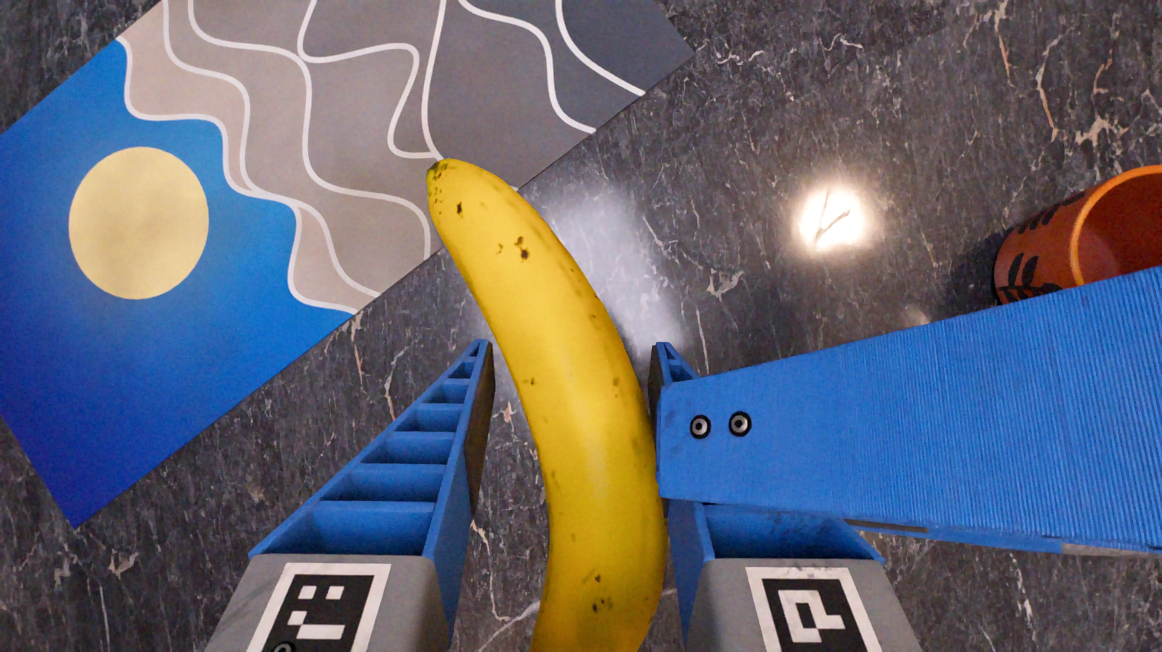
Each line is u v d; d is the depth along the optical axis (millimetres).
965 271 390
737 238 404
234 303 434
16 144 453
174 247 439
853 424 82
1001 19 391
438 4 424
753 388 95
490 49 420
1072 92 386
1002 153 389
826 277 398
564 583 161
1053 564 381
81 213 447
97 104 448
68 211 448
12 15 459
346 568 104
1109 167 383
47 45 455
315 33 432
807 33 402
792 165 401
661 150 410
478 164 419
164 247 440
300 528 115
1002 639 383
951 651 386
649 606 161
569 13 415
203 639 434
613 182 413
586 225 414
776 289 401
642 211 410
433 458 138
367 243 425
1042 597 381
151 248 441
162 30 444
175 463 439
